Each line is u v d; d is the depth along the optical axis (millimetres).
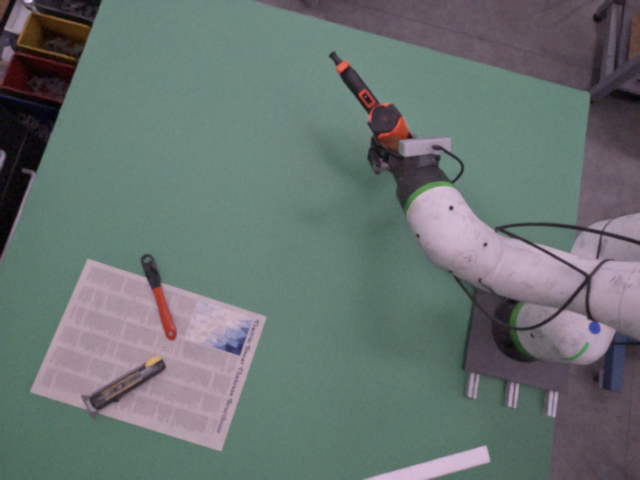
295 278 1112
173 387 1036
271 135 1176
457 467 1065
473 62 1279
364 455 1051
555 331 894
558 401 1946
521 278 779
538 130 1259
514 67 2239
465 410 1094
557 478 1885
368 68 1241
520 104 1269
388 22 2214
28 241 1064
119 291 1063
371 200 1170
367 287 1126
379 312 1117
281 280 1107
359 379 1082
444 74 1262
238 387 1050
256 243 1118
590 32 2325
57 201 1088
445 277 1152
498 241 809
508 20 2288
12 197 1339
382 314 1117
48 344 1026
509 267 796
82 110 1137
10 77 1672
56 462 983
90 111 1138
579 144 1264
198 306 1075
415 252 1156
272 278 1106
